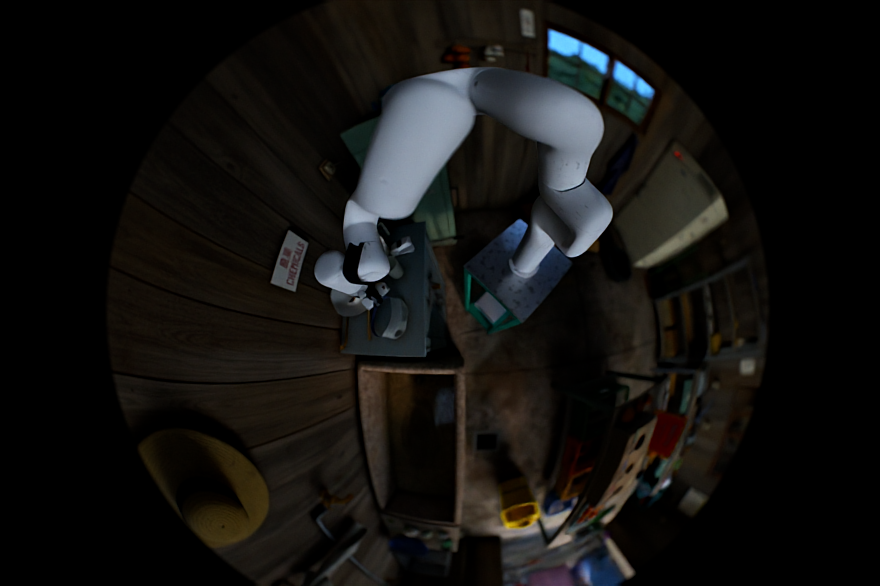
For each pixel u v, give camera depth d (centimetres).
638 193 58.8
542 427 106.4
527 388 118.4
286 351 37.7
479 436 115.8
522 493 70.6
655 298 94.5
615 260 120.2
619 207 99.2
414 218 117.5
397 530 40.7
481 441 114.1
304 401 40.2
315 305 52.1
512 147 82.7
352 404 65.7
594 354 110.0
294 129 20.5
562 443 82.8
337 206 60.3
